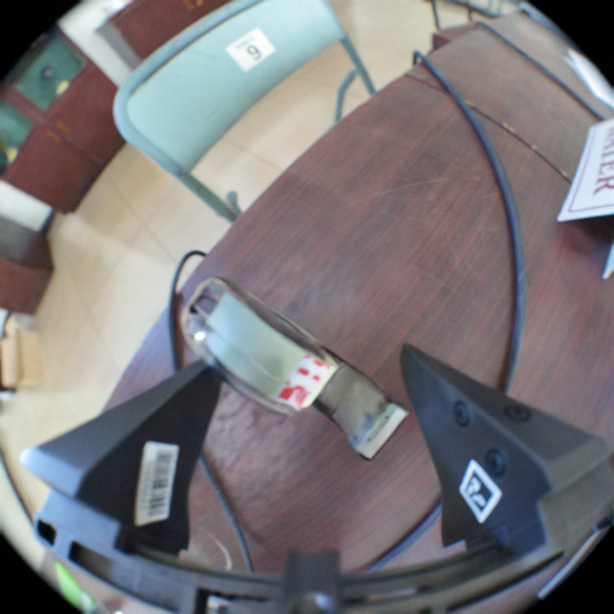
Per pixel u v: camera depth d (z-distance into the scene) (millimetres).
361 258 149
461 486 57
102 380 1076
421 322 136
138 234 1164
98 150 1203
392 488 123
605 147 91
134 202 1221
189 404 77
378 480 126
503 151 140
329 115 1056
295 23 269
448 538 57
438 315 135
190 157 310
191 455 76
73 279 1256
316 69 1148
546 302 120
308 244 156
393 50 1085
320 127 1051
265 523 132
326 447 135
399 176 152
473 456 54
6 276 918
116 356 1073
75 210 1380
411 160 153
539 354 117
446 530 60
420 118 157
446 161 148
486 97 149
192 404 79
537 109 137
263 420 144
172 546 54
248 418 146
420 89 162
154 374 164
